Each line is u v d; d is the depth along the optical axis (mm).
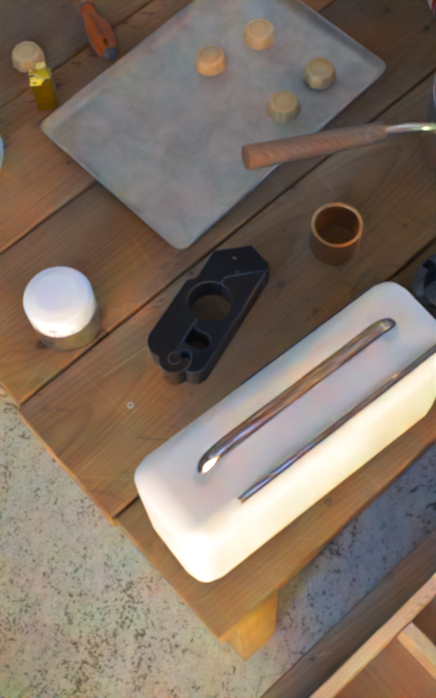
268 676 1514
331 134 882
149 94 1033
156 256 960
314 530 847
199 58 1031
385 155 996
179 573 837
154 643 1540
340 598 1556
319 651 836
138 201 981
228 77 1038
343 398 729
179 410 896
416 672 818
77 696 1513
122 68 1043
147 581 1579
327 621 1543
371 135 891
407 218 966
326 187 984
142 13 1082
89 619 1559
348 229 964
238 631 1224
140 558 1594
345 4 1076
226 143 1005
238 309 902
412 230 960
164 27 1055
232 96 1028
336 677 780
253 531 748
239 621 821
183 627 1548
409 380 739
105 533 1613
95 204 986
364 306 761
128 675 1523
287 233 964
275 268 950
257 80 1035
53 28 1078
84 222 979
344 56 1043
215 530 698
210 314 933
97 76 1050
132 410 897
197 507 701
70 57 1063
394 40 1053
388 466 867
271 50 1050
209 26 1066
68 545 1607
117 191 984
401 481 1628
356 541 1591
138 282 949
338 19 1068
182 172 993
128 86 1038
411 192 977
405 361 740
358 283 940
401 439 876
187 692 1509
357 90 1023
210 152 1001
